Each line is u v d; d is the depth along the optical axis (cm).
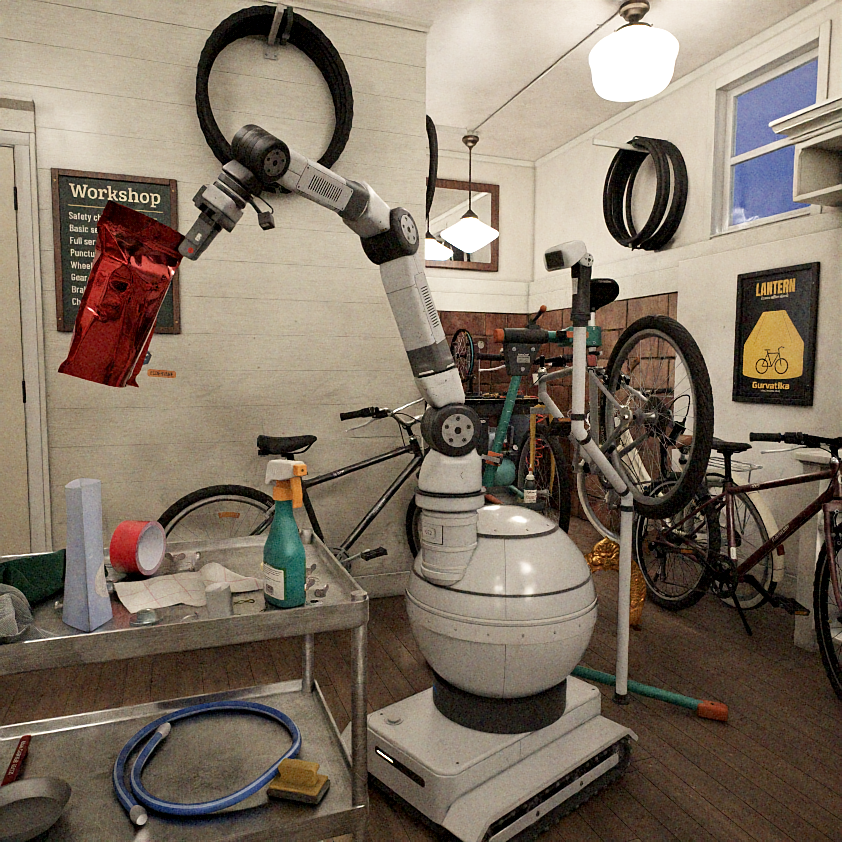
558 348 533.4
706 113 391.5
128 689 237.7
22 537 277.0
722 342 373.0
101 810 102.5
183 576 111.1
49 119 268.6
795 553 332.1
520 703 171.3
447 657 168.7
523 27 347.6
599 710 194.5
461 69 396.8
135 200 280.8
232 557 127.6
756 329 350.0
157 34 279.8
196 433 297.7
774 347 339.7
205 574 109.2
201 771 112.5
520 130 498.2
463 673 168.1
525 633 161.1
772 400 340.5
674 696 223.5
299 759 116.1
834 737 208.7
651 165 437.2
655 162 395.5
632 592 297.3
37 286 270.0
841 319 306.3
